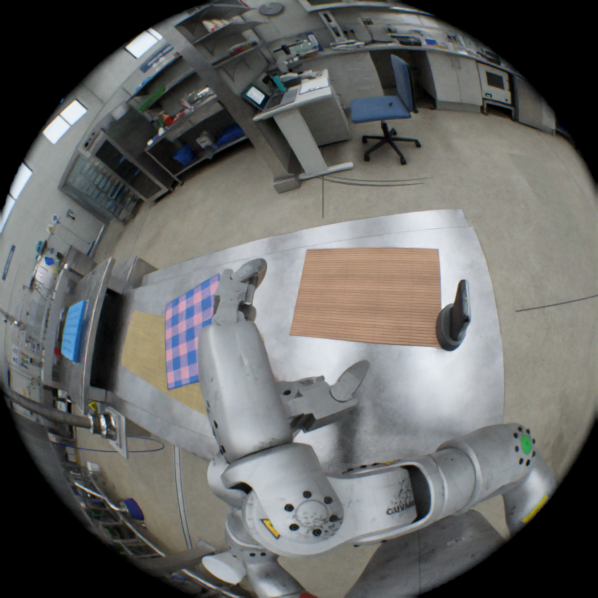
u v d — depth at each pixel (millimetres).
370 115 1253
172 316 607
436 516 79
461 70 979
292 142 1523
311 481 91
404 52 1330
